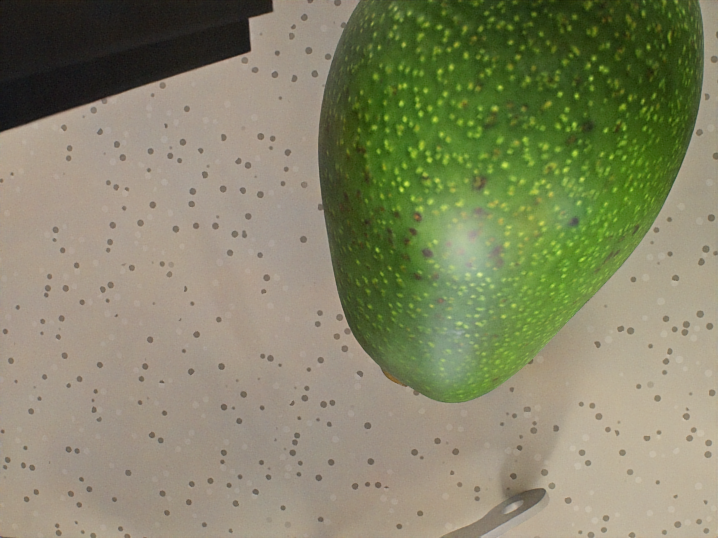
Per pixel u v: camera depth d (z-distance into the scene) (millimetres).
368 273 185
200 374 237
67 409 244
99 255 238
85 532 247
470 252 171
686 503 223
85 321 240
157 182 233
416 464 232
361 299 191
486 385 198
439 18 163
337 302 230
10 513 250
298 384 234
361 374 231
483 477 229
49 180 238
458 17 162
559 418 225
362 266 185
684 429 221
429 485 232
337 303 230
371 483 234
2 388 246
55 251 239
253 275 232
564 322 192
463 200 166
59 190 237
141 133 233
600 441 224
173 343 237
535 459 227
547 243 170
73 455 245
